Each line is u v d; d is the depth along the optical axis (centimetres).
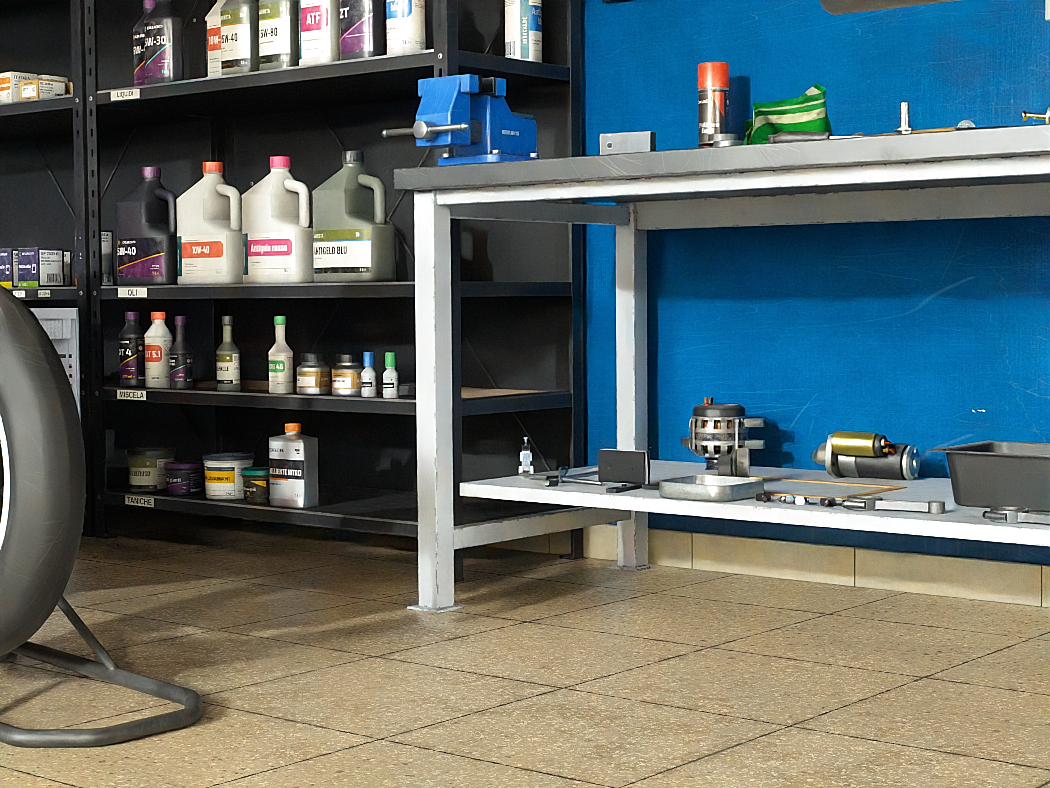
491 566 400.0
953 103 351.0
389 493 439.8
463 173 329.7
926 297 356.5
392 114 443.1
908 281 358.8
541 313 416.2
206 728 251.3
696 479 328.5
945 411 355.1
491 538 356.9
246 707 264.0
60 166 528.4
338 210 396.7
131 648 309.3
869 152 277.1
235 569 398.4
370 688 276.2
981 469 299.0
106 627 329.2
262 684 279.7
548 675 284.7
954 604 346.7
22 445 254.1
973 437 351.5
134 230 441.3
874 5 90.9
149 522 483.3
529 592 364.5
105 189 514.8
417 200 342.0
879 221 355.6
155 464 446.3
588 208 378.2
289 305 469.5
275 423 475.0
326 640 315.1
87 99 446.6
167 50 431.2
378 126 446.3
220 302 481.9
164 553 424.3
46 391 255.8
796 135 293.9
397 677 284.1
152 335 439.3
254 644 312.0
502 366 424.4
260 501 419.6
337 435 460.5
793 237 375.1
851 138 279.0
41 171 534.3
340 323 457.9
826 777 223.4
